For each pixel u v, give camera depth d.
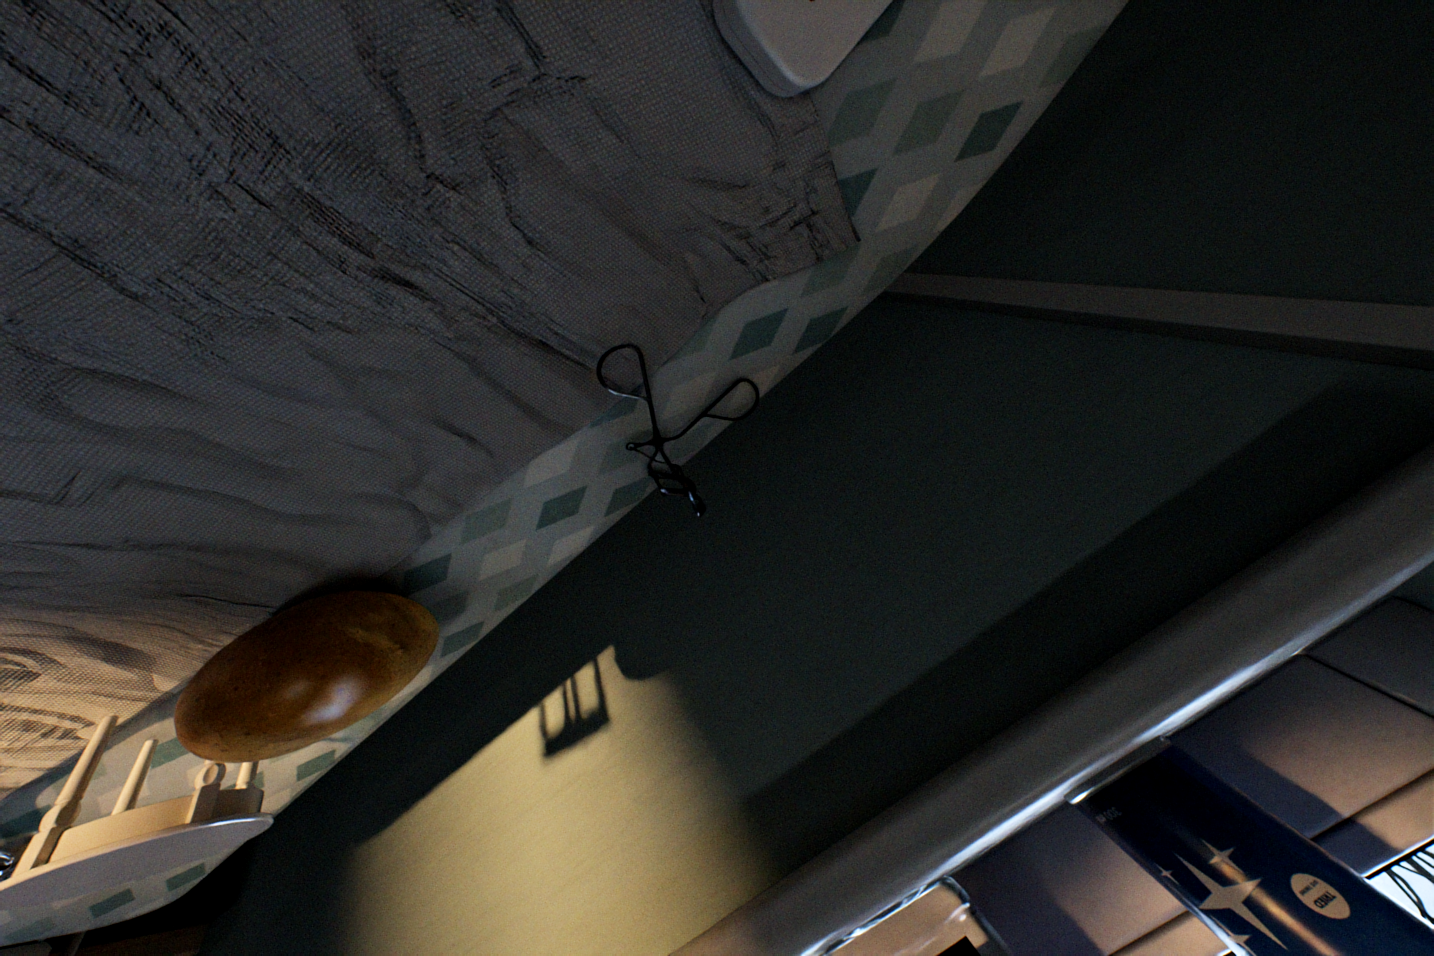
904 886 0.171
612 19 0.127
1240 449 0.203
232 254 0.127
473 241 0.145
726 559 0.347
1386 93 0.255
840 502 0.315
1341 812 0.222
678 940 0.222
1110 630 0.194
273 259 0.130
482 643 0.484
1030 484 0.247
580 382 0.186
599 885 0.261
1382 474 0.174
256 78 0.110
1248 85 0.314
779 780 0.236
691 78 0.141
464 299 0.154
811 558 0.303
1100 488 0.227
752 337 0.206
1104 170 0.347
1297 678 0.252
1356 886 0.155
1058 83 0.190
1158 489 0.212
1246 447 0.202
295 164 0.121
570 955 0.248
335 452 0.167
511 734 0.376
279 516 0.173
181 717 0.152
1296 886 0.156
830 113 0.163
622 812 0.278
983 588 0.232
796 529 0.324
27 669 0.172
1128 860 0.251
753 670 0.281
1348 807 0.221
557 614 0.434
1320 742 0.236
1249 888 0.160
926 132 0.180
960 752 0.200
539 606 0.460
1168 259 0.275
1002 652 0.212
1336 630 0.254
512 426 0.186
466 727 0.417
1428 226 0.209
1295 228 0.243
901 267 0.215
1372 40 0.279
